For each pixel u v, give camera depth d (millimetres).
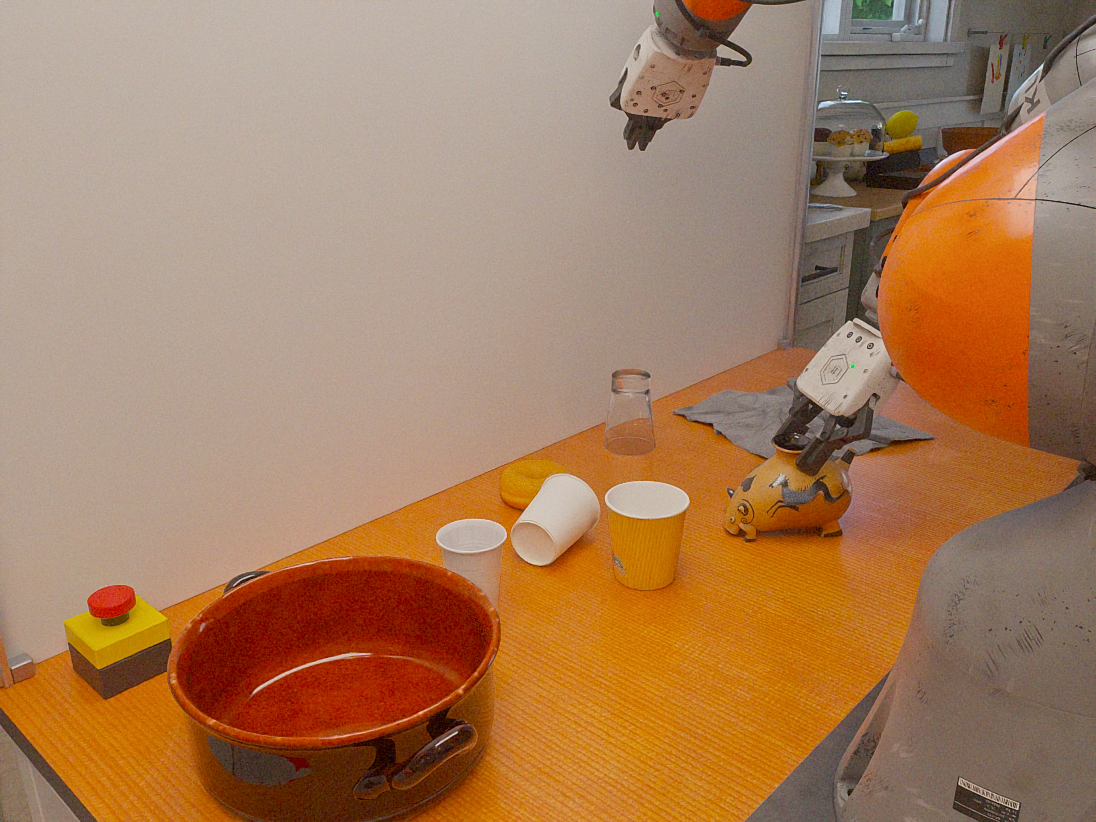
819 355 1112
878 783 610
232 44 906
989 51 3907
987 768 543
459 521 972
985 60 3899
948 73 3676
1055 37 4410
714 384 1648
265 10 922
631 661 900
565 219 1309
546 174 1261
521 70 1185
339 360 1083
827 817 653
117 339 890
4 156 785
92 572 925
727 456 1354
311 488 1096
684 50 1121
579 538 1129
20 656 886
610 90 1315
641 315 1490
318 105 988
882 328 557
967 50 3751
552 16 1202
